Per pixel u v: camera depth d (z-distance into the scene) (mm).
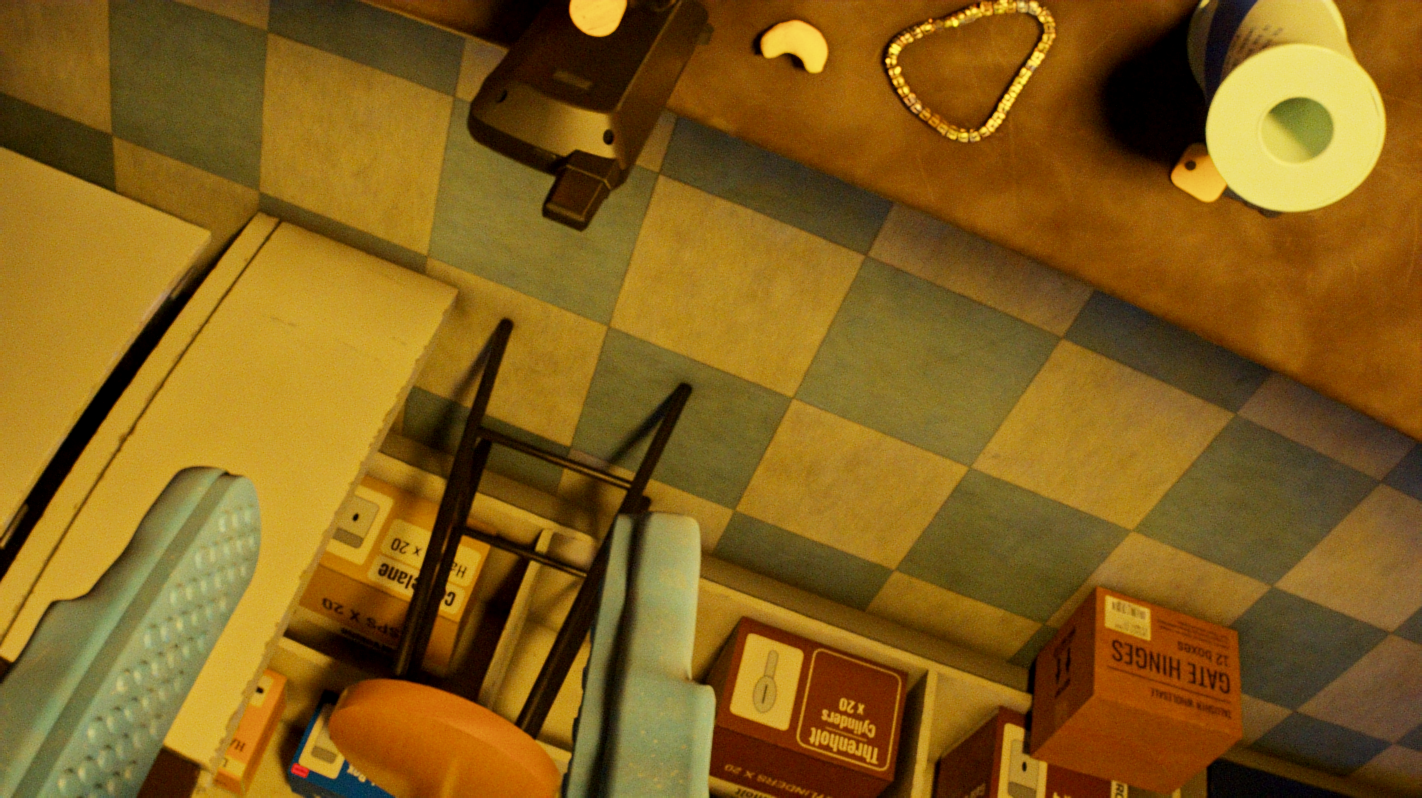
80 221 1595
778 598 2094
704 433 1888
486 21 456
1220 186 432
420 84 1530
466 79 1511
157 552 134
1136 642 1883
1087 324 1572
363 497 1973
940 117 445
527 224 1664
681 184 1560
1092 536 1862
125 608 124
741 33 438
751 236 1596
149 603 125
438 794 1517
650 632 131
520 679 2129
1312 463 1648
